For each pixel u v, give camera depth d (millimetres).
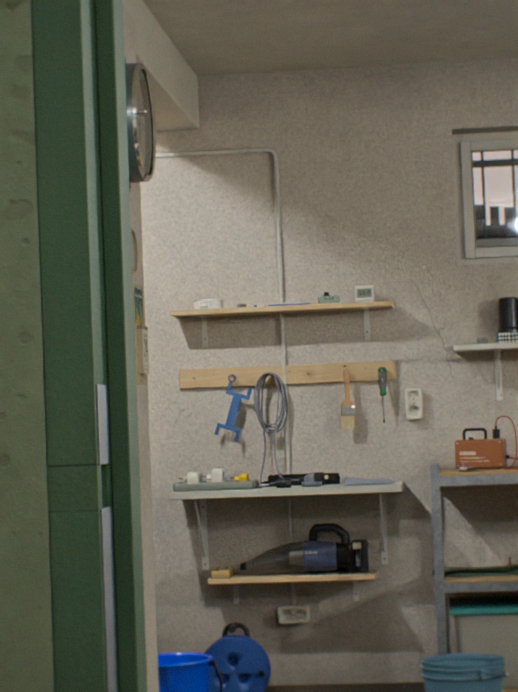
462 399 6535
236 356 6624
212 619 6599
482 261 6675
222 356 6629
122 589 1083
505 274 6535
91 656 1040
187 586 6612
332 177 6612
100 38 1097
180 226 6662
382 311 6576
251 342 6620
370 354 6575
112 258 1091
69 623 1042
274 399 6604
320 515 6572
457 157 6698
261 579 6406
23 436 1048
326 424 6582
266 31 5949
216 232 6648
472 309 6543
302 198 6620
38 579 1044
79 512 1044
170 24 5787
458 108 6574
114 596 1075
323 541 6456
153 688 4646
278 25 5864
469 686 5749
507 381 6521
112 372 1089
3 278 1053
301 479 6447
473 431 6527
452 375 6542
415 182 6580
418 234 6572
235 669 6390
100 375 1067
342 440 6574
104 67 1096
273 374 6534
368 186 6597
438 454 6537
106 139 1094
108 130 1094
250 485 6319
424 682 5869
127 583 1083
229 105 6660
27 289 1051
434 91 6585
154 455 6642
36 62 1056
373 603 6541
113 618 1069
